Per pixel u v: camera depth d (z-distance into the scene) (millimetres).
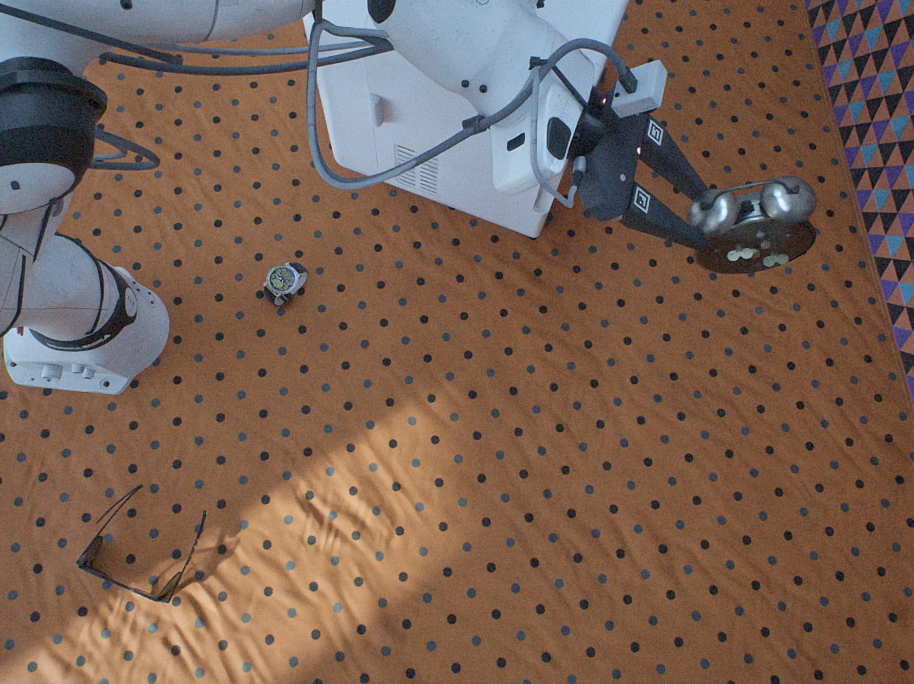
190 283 1059
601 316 1072
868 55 1087
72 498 970
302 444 1002
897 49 1024
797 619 967
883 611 975
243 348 1036
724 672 945
